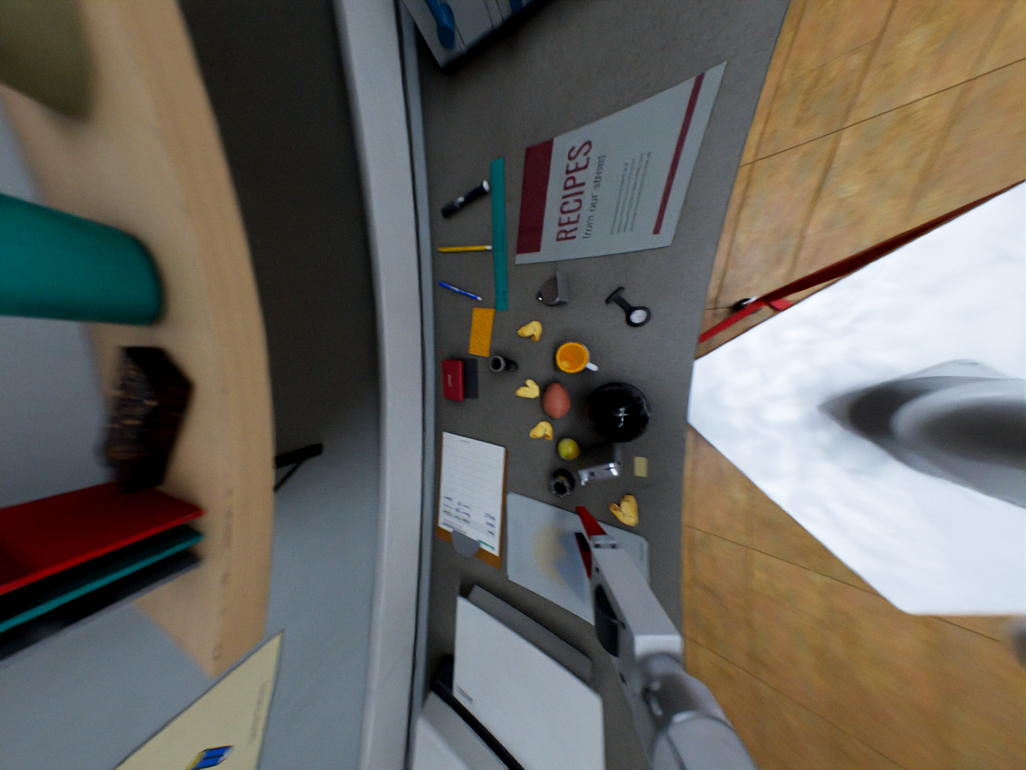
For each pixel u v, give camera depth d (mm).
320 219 470
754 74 409
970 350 447
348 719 633
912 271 457
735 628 1241
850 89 995
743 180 1086
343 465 528
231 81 397
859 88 989
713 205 427
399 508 622
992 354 442
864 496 495
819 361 494
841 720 1155
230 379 223
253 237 402
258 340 234
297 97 453
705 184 430
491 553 686
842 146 1000
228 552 238
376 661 632
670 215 447
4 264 197
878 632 1081
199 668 417
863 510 497
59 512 265
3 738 329
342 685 605
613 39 475
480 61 579
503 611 661
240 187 395
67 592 215
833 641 1127
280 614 481
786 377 510
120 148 225
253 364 233
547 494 598
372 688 641
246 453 236
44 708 340
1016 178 905
